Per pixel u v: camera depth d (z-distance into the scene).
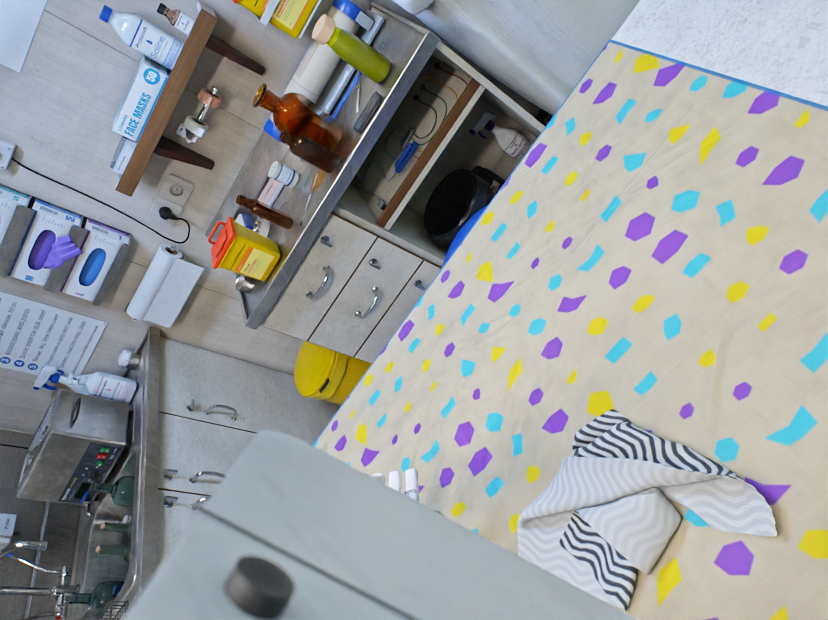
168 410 1.788
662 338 0.594
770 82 0.596
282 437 0.072
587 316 0.678
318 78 1.593
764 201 0.558
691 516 0.515
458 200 1.894
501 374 0.755
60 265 1.709
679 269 0.605
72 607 1.651
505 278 0.810
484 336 0.804
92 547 1.738
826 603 0.423
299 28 1.501
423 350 0.903
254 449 0.062
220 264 1.501
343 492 0.064
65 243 1.680
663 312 0.603
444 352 0.861
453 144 2.006
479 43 1.484
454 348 0.846
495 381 0.759
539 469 0.659
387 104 1.350
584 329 0.675
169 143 1.668
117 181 1.602
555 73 1.563
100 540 1.769
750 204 0.568
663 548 0.515
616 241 0.681
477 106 1.954
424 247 1.728
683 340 0.576
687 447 0.525
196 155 1.724
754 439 0.496
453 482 0.758
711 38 0.672
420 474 0.813
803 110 0.558
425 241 1.803
